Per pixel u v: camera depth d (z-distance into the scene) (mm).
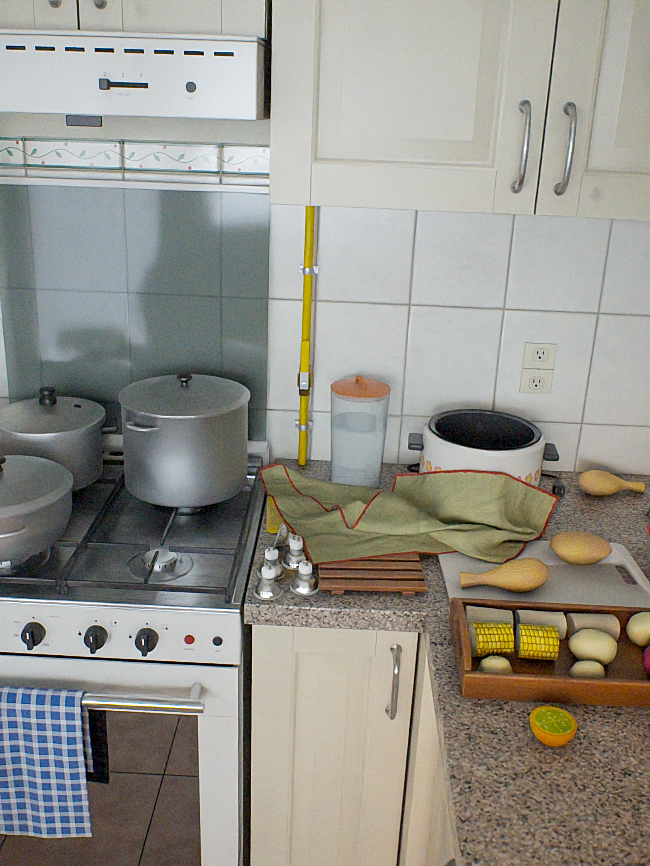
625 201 1420
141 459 1625
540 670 1222
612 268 1777
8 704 1374
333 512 1622
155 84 1274
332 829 1586
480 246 1770
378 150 1409
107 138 1718
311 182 1425
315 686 1473
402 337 1843
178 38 1252
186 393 1642
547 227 1752
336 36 1347
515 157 1401
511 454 1595
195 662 1439
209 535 1627
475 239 1765
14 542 1392
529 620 1285
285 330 1845
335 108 1385
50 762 1412
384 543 1544
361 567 1464
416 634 1427
